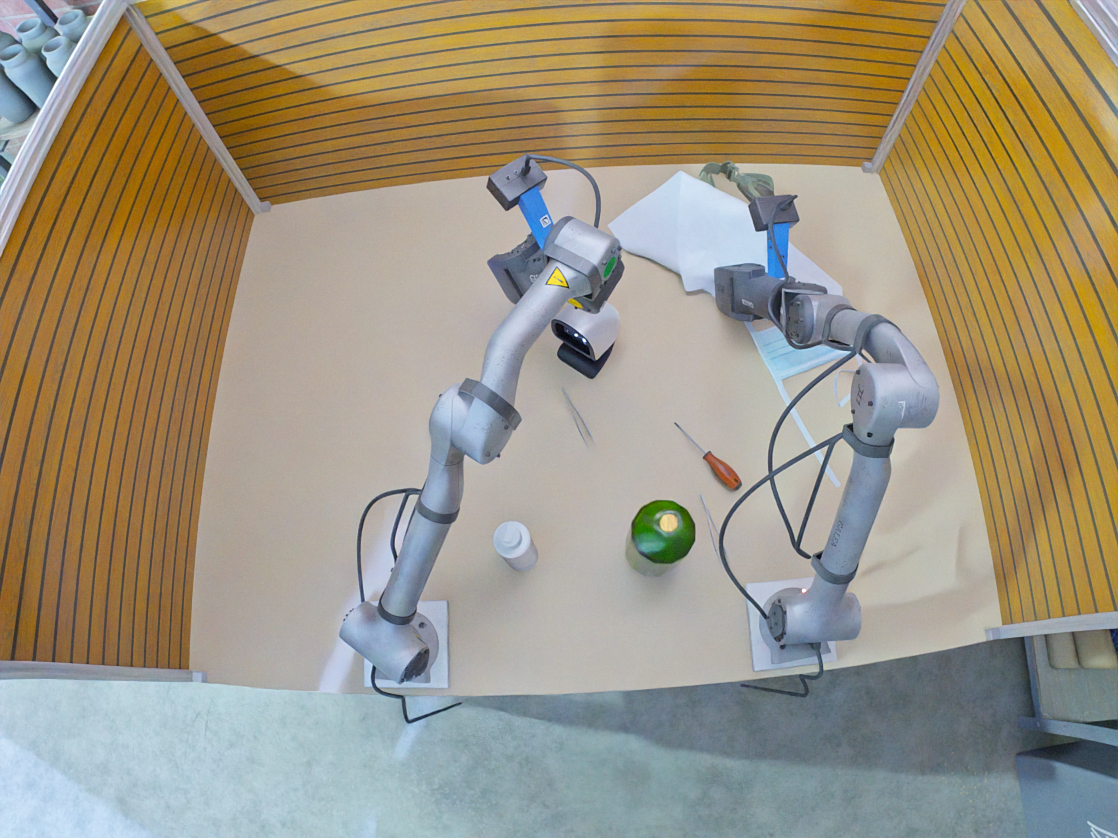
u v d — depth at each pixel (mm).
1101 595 620
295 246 1179
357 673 887
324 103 987
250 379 1078
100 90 694
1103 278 597
